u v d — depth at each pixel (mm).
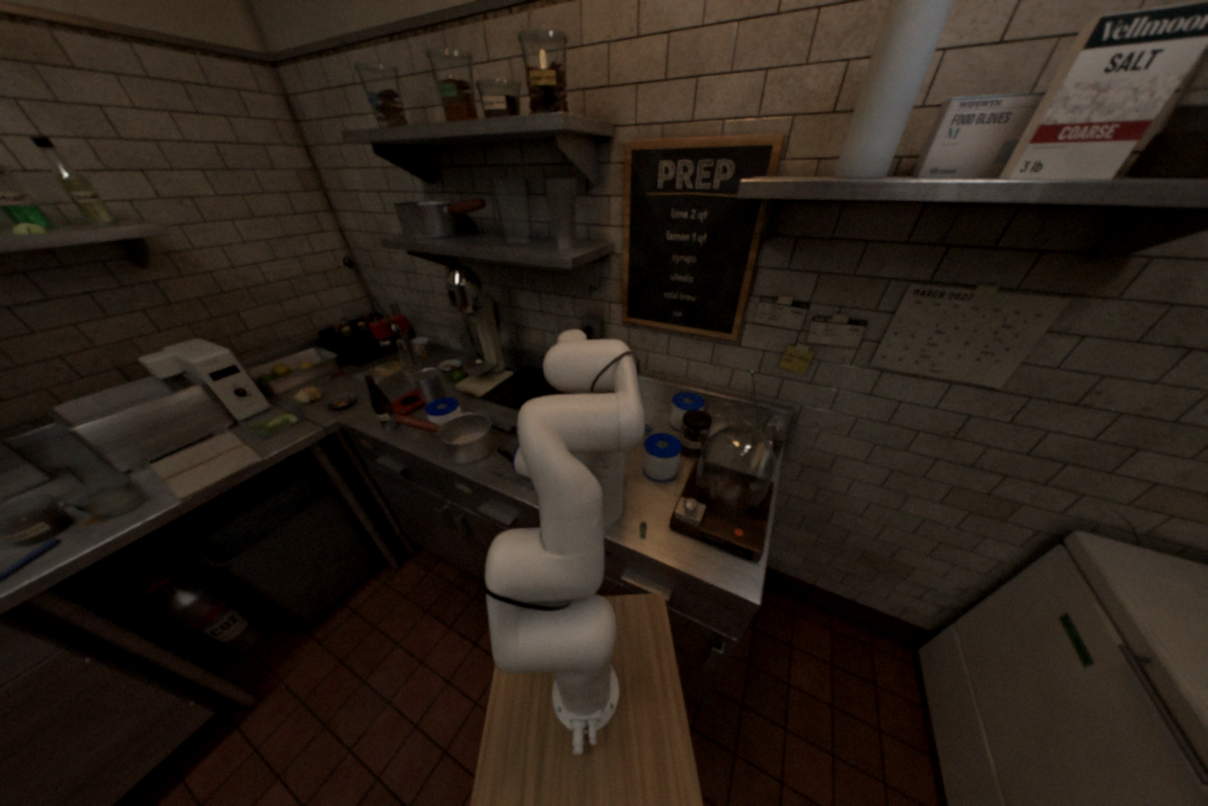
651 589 861
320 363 1513
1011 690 963
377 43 1105
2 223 962
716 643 901
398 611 1593
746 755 1191
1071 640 851
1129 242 615
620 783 555
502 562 429
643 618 758
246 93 1291
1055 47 584
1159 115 573
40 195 999
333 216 1626
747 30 730
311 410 1329
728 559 806
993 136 584
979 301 787
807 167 802
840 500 1231
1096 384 779
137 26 1062
